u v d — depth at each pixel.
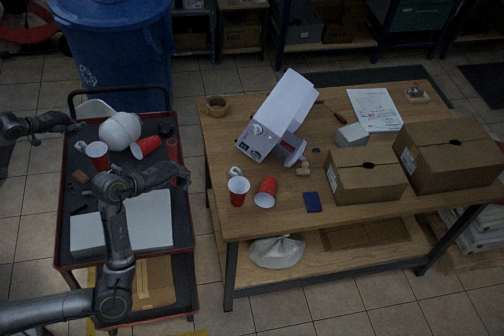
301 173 1.660
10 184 2.512
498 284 2.345
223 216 1.524
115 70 2.416
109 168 1.644
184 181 1.211
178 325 2.066
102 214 1.048
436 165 1.557
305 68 3.457
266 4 3.093
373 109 1.948
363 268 2.141
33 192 2.488
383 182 1.537
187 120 2.969
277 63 3.331
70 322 2.035
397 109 1.975
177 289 1.984
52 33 3.222
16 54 3.226
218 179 1.629
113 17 2.209
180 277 2.023
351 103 1.969
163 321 2.072
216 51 3.509
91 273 2.199
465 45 3.865
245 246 2.147
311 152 1.758
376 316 2.173
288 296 2.204
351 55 3.624
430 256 2.181
